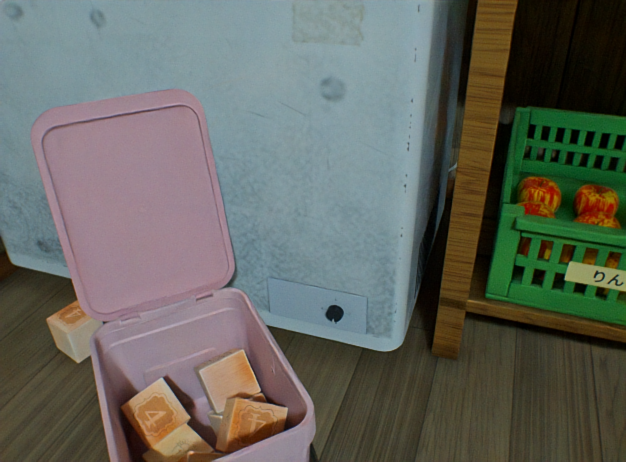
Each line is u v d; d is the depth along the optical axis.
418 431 0.728
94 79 0.710
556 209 0.936
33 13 0.686
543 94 1.113
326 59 0.590
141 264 0.657
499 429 0.728
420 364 0.835
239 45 0.615
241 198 0.733
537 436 0.716
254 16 0.591
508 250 0.721
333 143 0.642
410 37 0.551
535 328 0.900
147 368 0.700
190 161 0.656
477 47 0.587
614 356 0.840
